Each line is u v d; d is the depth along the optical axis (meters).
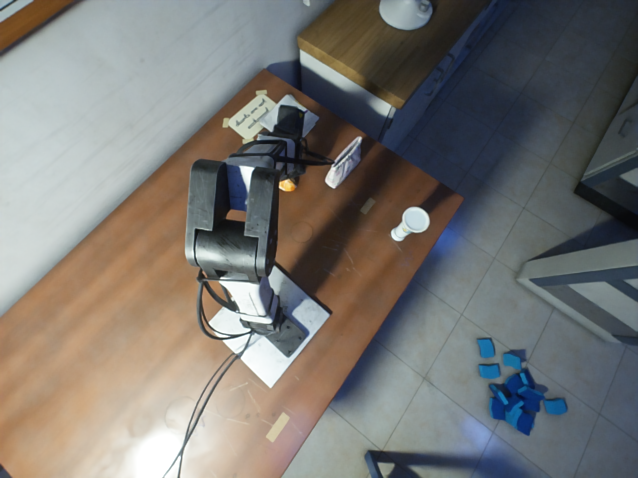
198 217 0.261
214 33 0.640
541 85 1.978
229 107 0.791
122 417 0.570
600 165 1.545
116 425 0.566
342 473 1.301
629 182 1.489
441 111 1.895
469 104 1.917
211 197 0.257
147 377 0.592
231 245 0.264
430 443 1.344
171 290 0.644
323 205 0.712
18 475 0.539
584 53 2.072
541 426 1.375
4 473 1.273
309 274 0.662
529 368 1.449
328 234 0.691
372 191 0.726
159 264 0.660
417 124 1.861
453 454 1.333
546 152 1.822
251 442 0.563
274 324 0.494
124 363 0.599
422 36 0.883
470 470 1.316
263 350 0.603
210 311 0.633
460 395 1.406
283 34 0.834
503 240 1.643
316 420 0.576
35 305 0.628
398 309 1.518
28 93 0.435
